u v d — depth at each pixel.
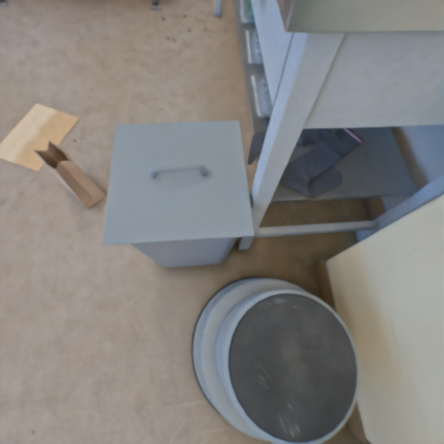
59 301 0.891
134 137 0.658
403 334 0.545
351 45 0.277
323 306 0.537
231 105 1.281
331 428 0.456
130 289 0.918
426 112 0.383
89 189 0.978
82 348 0.839
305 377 0.485
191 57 1.405
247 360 0.491
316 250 1.007
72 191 0.926
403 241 0.531
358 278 0.702
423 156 0.801
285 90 0.331
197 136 0.668
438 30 0.242
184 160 0.637
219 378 0.645
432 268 0.465
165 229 0.566
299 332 0.515
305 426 0.455
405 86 0.335
